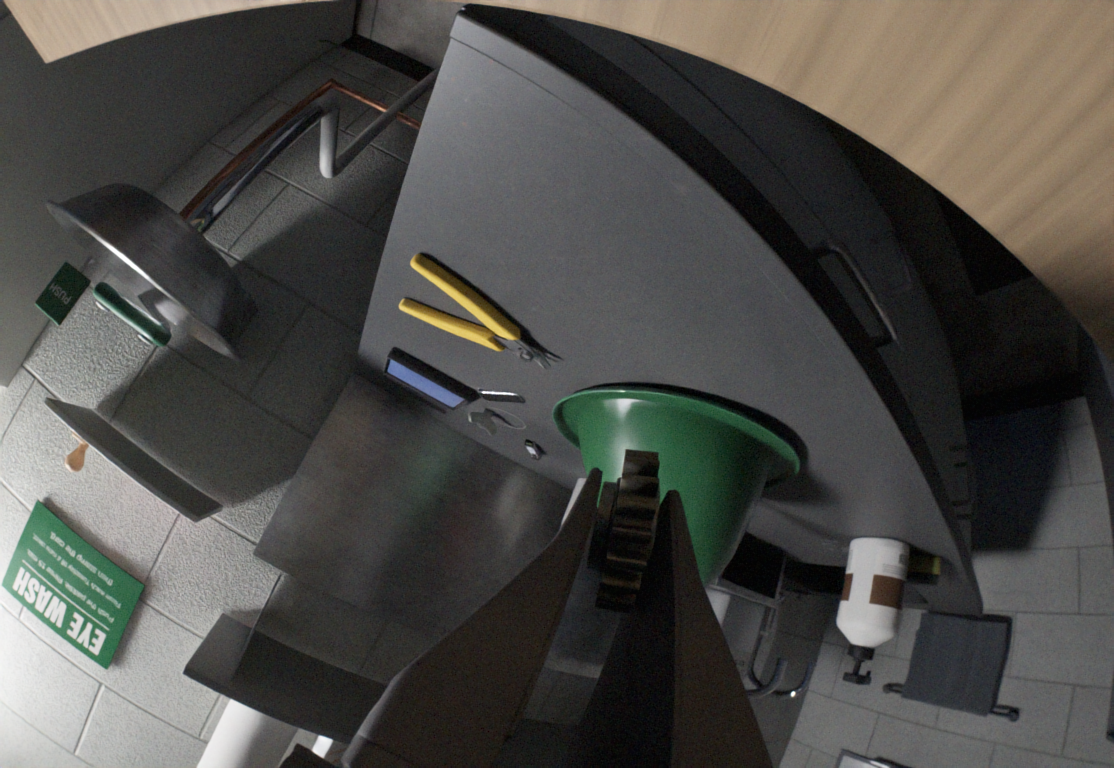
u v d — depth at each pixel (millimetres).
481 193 184
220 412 580
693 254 151
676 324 196
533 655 52
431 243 241
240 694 322
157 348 570
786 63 61
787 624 829
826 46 51
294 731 368
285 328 652
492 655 52
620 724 55
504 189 175
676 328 199
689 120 210
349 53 890
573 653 619
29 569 381
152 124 517
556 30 116
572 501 708
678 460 248
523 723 538
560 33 116
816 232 249
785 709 743
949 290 582
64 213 237
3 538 379
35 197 366
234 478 559
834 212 300
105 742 330
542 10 82
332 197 748
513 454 650
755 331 166
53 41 150
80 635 382
